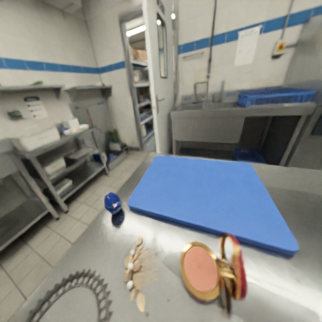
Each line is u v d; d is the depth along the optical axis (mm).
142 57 2834
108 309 184
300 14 1182
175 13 1539
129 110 2491
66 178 1873
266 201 290
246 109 1153
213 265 205
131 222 303
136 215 318
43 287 216
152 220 300
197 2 1426
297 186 335
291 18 1213
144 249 248
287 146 1176
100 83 2178
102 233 288
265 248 225
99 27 2003
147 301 187
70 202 1721
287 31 1258
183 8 1497
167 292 192
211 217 272
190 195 333
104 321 175
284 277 191
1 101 1293
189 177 397
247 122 1753
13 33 1324
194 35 1567
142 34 4229
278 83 1452
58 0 1544
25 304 200
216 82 1692
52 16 1623
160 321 169
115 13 1819
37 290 213
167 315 173
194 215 281
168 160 503
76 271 230
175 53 1727
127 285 197
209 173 402
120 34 1910
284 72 1393
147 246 252
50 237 1310
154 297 190
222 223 258
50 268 1065
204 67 1672
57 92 1719
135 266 224
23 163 1460
